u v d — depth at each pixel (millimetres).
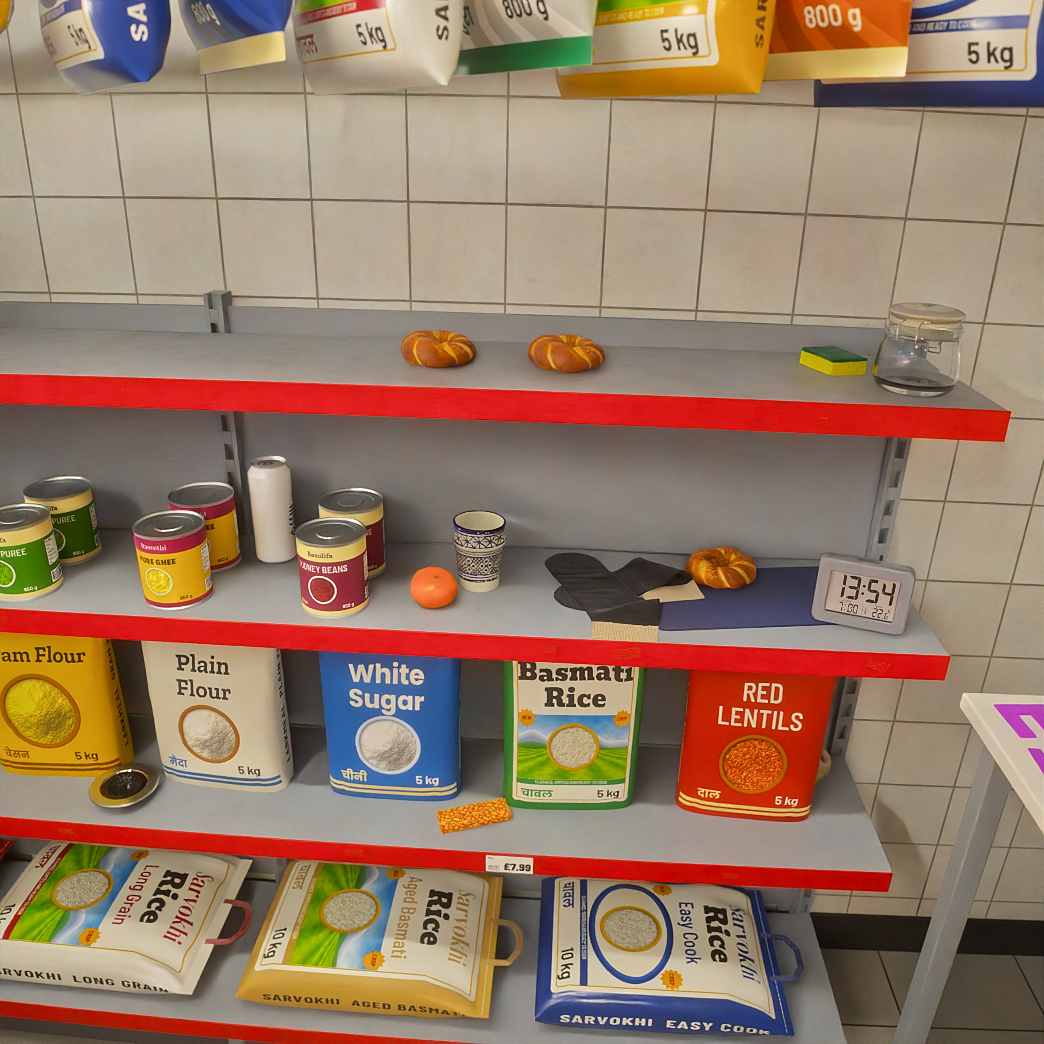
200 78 1270
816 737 1386
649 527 1487
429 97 1265
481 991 1548
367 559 1359
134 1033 1606
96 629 1255
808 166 1272
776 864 1372
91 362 1181
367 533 1343
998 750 1098
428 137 1286
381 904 1656
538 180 1302
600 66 833
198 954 1599
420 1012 1519
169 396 1108
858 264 1323
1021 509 1464
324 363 1198
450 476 1471
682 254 1333
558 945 1589
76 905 1624
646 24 762
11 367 1149
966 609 1544
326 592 1237
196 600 1278
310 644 1244
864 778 1702
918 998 1361
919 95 808
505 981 1631
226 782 1490
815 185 1282
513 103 1262
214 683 1415
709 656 1215
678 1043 1520
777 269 1333
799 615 1290
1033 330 1346
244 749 1453
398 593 1332
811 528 1471
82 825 1409
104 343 1292
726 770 1423
